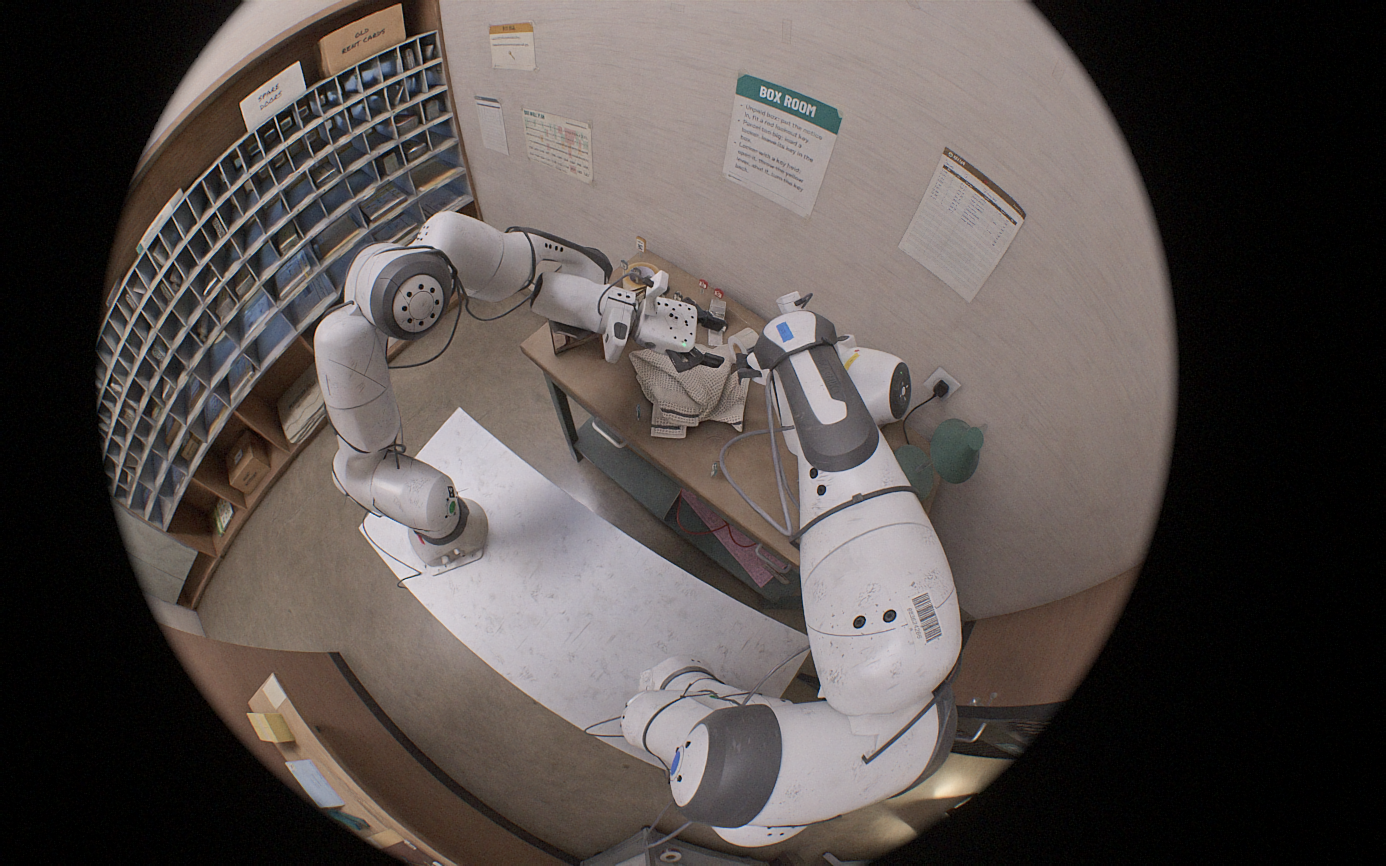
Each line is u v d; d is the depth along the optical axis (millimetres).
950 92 378
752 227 971
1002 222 461
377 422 446
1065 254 358
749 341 707
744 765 117
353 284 408
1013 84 249
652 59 764
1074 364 436
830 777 97
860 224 741
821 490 250
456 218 468
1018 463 695
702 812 99
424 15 988
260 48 401
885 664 124
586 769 1006
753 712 159
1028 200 381
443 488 526
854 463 241
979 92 327
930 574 154
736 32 584
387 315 374
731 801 99
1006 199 424
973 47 263
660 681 587
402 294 376
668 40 694
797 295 556
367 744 689
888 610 148
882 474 231
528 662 666
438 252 426
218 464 1284
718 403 967
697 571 1562
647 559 811
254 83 609
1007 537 827
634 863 505
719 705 367
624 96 910
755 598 1487
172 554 679
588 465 1818
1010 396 645
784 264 980
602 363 1045
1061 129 214
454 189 1952
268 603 1163
